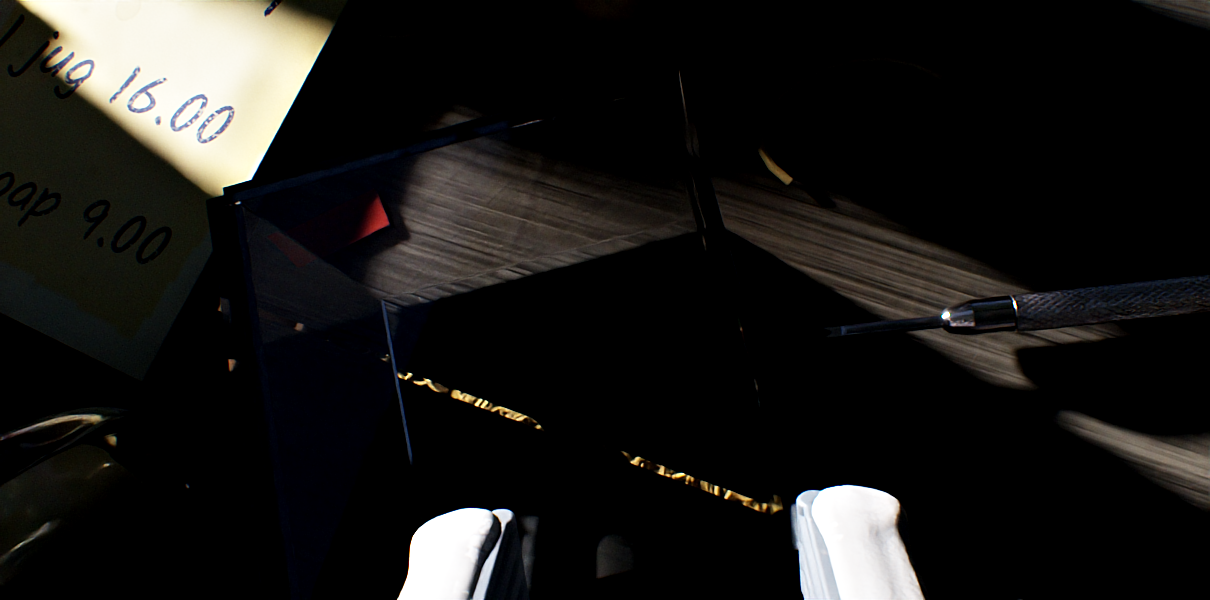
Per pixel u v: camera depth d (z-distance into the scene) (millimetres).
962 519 221
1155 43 240
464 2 261
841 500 135
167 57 262
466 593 127
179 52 262
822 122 245
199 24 263
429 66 262
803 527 136
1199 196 230
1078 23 243
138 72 262
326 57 260
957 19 247
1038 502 219
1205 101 235
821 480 226
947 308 224
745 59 252
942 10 248
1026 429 223
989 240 234
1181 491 216
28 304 250
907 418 227
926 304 232
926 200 238
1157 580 213
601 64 256
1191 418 220
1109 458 220
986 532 219
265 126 254
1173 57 239
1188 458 218
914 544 221
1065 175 235
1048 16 245
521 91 257
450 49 262
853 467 226
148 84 261
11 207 257
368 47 265
